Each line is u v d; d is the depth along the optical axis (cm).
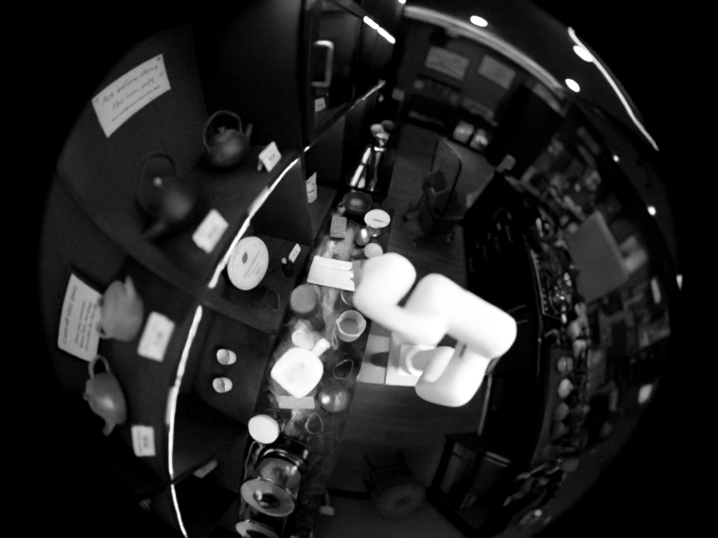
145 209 15.4
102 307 9.6
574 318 75.4
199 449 19.3
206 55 12.7
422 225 171.3
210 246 23.6
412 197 217.1
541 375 57.1
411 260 175.8
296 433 46.6
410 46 185.9
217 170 32.0
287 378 36.7
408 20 129.1
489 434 95.8
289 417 48.9
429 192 145.1
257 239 58.5
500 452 58.8
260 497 17.5
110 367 10.2
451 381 28.2
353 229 85.2
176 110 18.2
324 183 90.9
